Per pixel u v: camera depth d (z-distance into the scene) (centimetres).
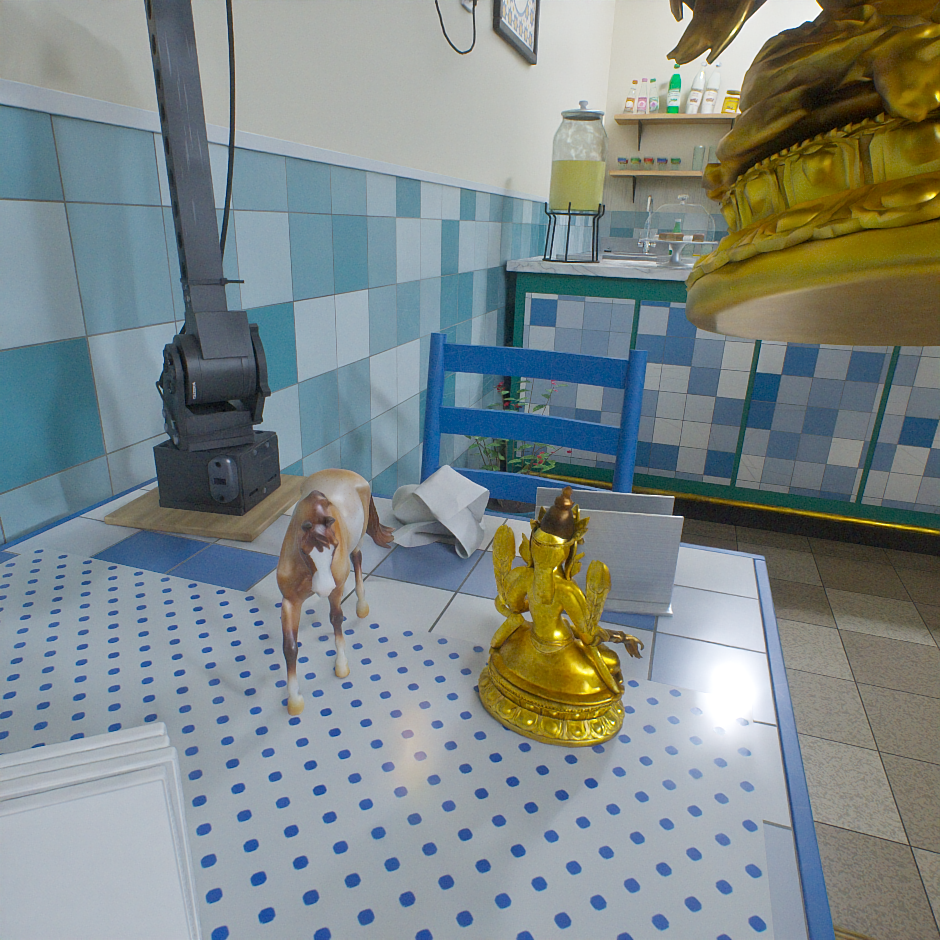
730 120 382.9
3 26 66.2
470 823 35.9
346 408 145.5
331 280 132.2
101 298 81.5
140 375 89.1
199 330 62.7
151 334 89.9
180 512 69.9
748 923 31.2
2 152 67.8
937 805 131.7
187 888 28.0
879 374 219.8
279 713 43.4
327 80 121.3
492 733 42.3
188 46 58.6
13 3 66.8
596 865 33.8
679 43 10.5
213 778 38.2
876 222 9.0
